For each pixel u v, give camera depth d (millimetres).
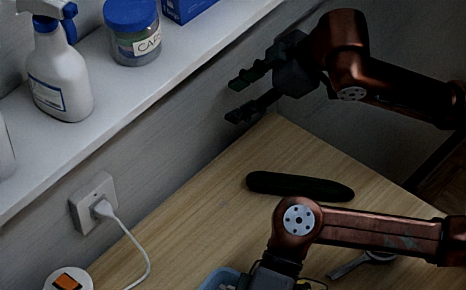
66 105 1597
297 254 1712
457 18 2770
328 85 1927
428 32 2678
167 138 2057
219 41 1720
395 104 1837
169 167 2107
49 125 1626
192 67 1699
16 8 1535
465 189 3050
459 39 2839
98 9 1743
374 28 2458
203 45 1715
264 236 2051
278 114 2252
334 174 2138
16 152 1595
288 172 2149
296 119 2384
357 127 2625
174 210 2106
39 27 1523
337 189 2071
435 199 3034
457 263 1792
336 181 2126
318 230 1714
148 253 2043
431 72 2800
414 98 1859
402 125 2816
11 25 1614
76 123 1625
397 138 2830
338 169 2145
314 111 2428
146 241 2062
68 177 1888
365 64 1797
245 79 2026
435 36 2719
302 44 1869
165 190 2134
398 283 1961
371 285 1963
